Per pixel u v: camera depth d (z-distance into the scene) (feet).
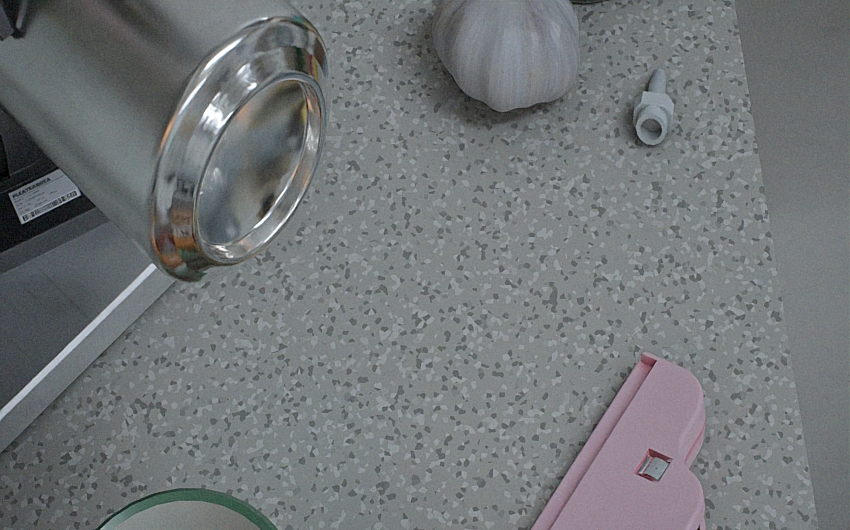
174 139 1.786
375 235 2.855
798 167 3.929
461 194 2.886
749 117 2.939
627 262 2.815
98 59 1.825
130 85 1.805
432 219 2.866
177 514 2.287
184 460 2.676
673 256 2.817
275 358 2.754
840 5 3.683
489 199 2.880
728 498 2.617
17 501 2.653
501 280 2.807
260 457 2.674
